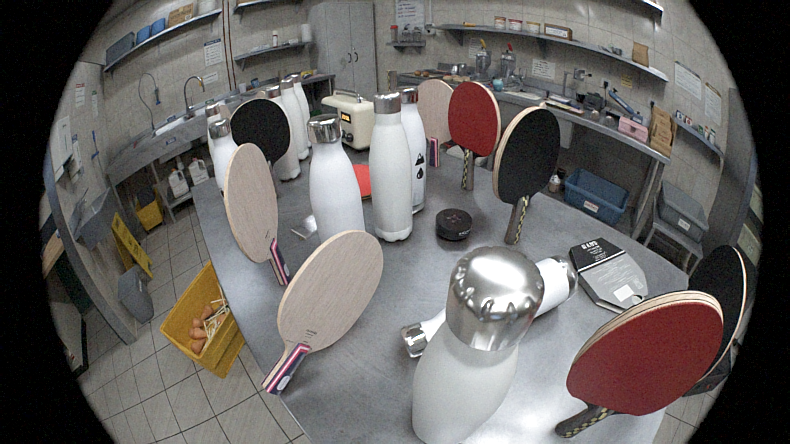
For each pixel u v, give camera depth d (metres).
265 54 2.616
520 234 0.533
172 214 2.111
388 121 0.403
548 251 0.490
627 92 1.433
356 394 0.300
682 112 1.070
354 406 0.286
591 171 1.999
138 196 1.926
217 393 0.983
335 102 0.853
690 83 0.856
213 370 0.999
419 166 0.530
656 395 0.117
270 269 0.475
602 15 1.222
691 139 1.086
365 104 0.791
